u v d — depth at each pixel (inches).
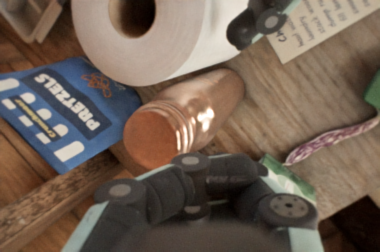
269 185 6.27
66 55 21.95
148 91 20.62
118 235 4.43
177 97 11.33
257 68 17.58
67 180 19.48
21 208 16.27
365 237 50.68
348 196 18.26
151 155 10.10
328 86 16.55
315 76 16.61
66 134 15.86
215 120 11.81
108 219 4.64
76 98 17.13
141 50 10.02
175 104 10.65
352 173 17.70
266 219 5.27
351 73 15.91
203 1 8.75
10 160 24.29
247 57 17.56
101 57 10.68
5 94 15.15
